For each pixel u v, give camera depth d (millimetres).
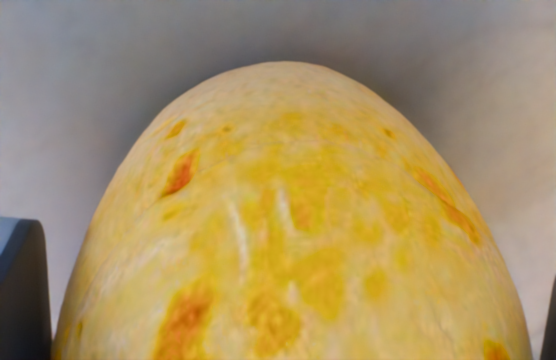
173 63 116
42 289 103
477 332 88
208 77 118
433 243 89
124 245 92
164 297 85
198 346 82
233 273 83
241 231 85
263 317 81
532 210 138
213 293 83
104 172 124
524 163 133
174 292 85
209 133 97
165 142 100
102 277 92
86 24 112
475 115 127
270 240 84
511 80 124
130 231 93
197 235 87
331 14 115
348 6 115
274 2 113
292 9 114
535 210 138
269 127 95
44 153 122
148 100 119
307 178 89
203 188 90
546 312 151
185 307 84
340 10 115
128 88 118
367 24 117
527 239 141
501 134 129
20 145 120
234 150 93
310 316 81
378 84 122
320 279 82
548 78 125
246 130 95
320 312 81
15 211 126
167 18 113
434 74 122
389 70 121
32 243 98
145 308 86
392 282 84
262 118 97
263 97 101
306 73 109
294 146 92
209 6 112
